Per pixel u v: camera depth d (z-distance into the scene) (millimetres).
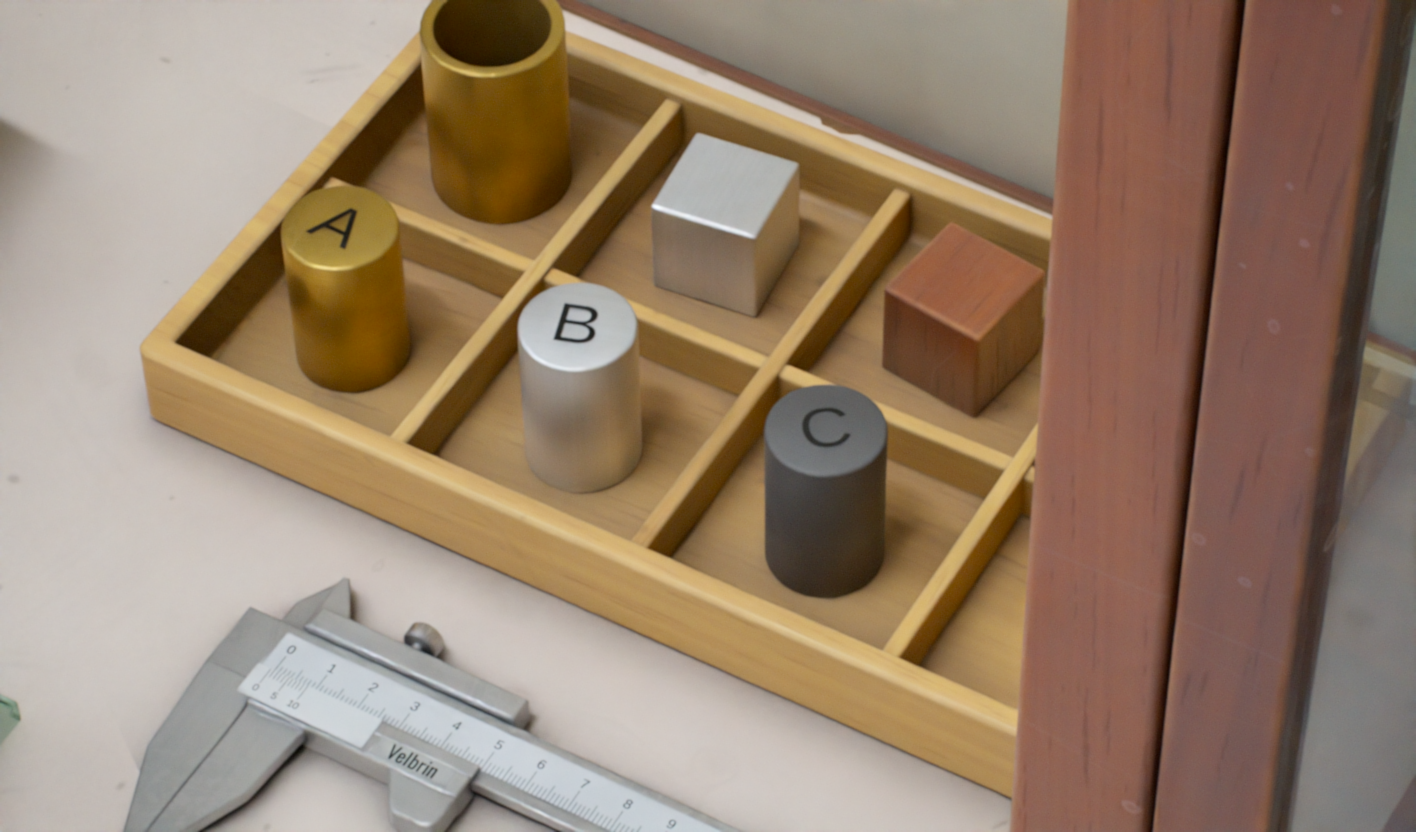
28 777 840
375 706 844
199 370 883
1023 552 868
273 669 850
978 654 850
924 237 927
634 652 859
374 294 880
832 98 970
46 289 930
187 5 991
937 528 872
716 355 892
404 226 919
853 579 858
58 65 978
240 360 907
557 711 849
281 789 837
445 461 866
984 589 861
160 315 924
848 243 928
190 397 889
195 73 976
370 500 880
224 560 877
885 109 963
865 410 843
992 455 870
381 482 873
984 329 876
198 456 896
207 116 966
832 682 837
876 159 923
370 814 832
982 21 926
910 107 958
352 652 854
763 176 907
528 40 928
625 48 980
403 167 946
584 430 865
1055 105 931
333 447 873
